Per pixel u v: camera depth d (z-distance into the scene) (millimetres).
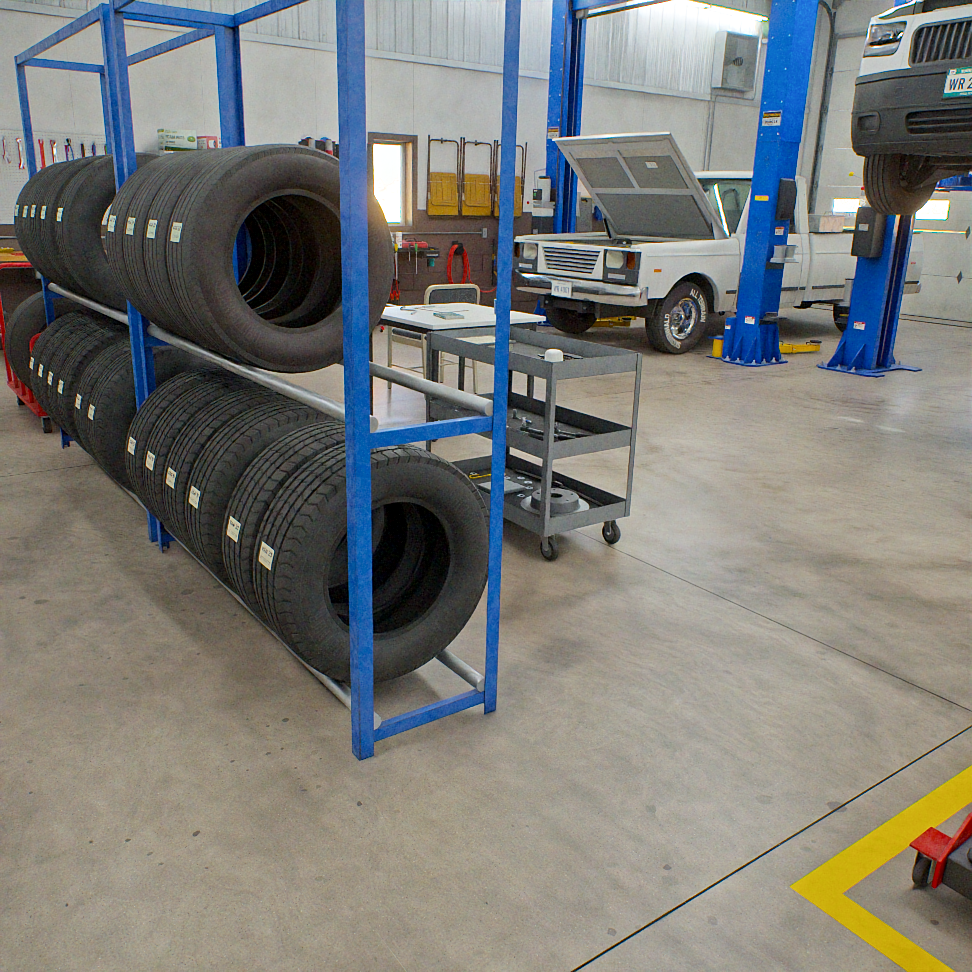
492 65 10590
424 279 10811
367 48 9642
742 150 13464
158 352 3863
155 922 1855
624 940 1852
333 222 3001
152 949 1789
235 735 2504
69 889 1936
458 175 10648
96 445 3859
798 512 4483
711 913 1920
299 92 9339
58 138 8149
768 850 2124
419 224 10577
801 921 1906
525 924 1877
